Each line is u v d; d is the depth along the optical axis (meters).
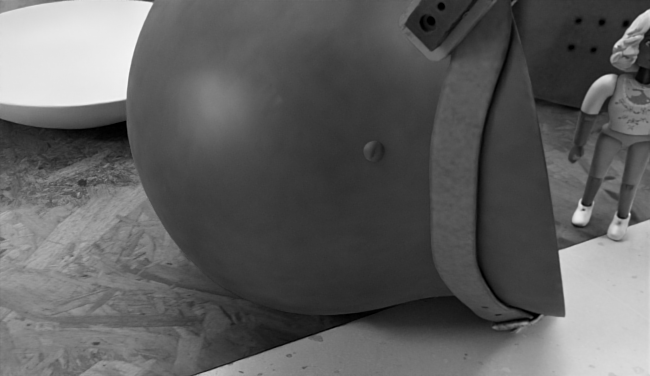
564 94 0.658
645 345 0.440
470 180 0.328
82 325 0.470
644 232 0.524
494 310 0.409
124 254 0.525
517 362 0.433
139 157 0.424
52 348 0.455
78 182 0.601
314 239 0.369
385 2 0.333
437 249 0.362
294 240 0.372
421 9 0.297
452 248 0.358
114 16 0.780
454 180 0.331
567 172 0.586
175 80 0.387
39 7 0.777
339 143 0.347
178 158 0.388
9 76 0.731
